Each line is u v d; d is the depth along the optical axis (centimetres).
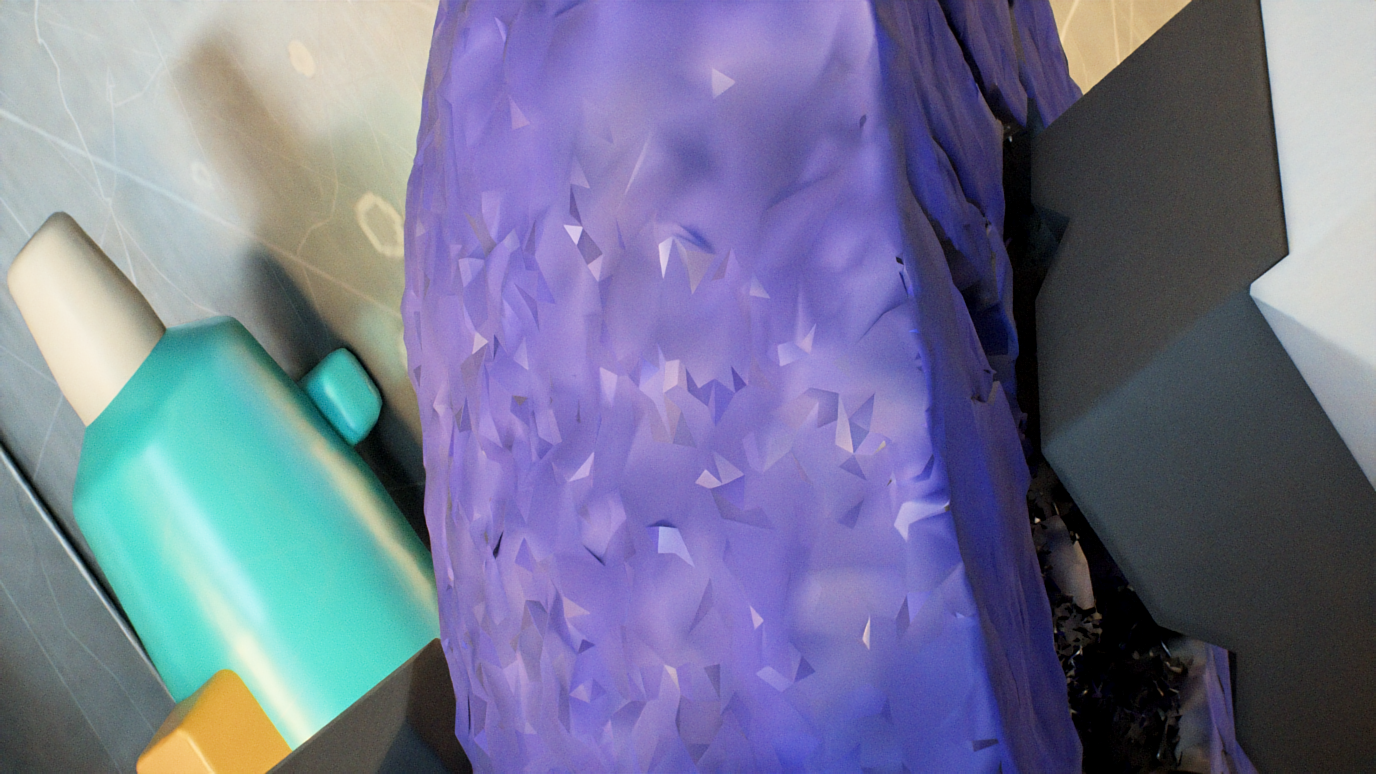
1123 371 11.4
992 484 11.0
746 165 11.1
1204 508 11.5
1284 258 11.0
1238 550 11.6
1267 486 11.5
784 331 10.8
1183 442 11.4
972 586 10.5
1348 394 10.8
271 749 39.7
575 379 11.4
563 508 11.4
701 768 10.9
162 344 40.2
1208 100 11.9
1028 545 11.4
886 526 10.6
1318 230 11.0
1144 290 11.5
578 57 11.5
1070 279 11.9
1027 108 13.2
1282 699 11.8
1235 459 11.4
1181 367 11.3
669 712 11.0
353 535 40.0
